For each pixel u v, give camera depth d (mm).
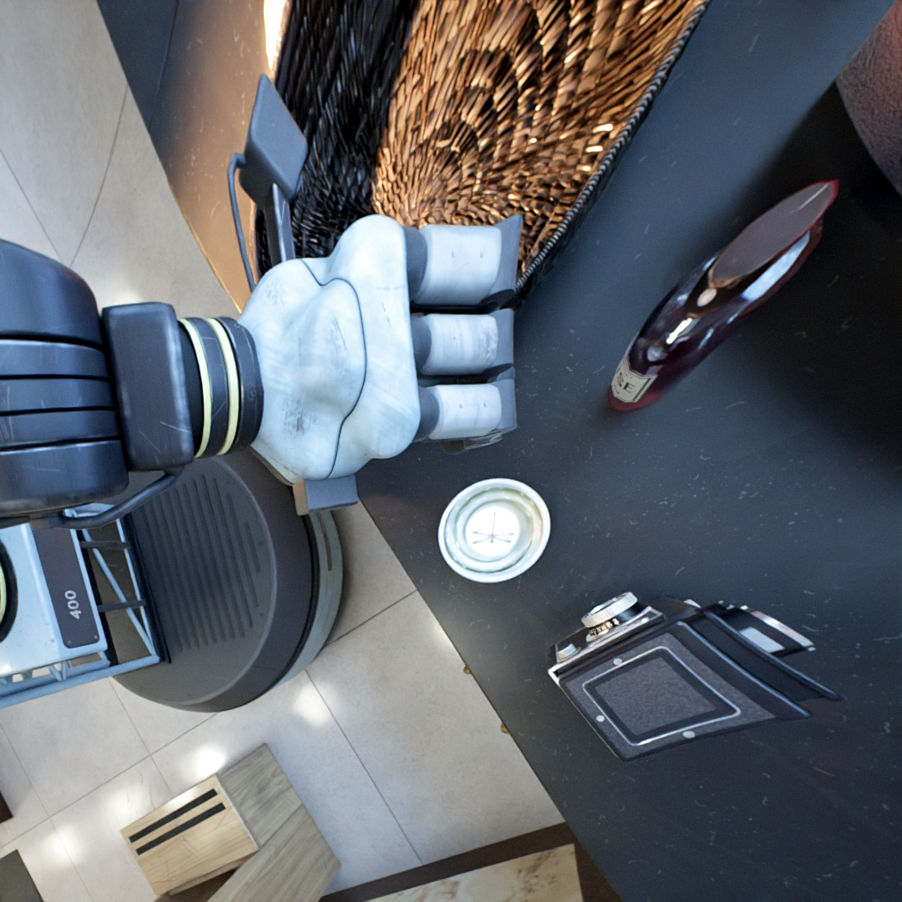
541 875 904
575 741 507
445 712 1107
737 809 467
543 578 495
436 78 485
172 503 990
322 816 1304
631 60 440
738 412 426
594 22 449
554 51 456
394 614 1122
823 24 418
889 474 413
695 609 350
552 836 1005
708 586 444
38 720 1793
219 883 1432
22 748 1868
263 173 248
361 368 216
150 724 1537
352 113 513
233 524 932
